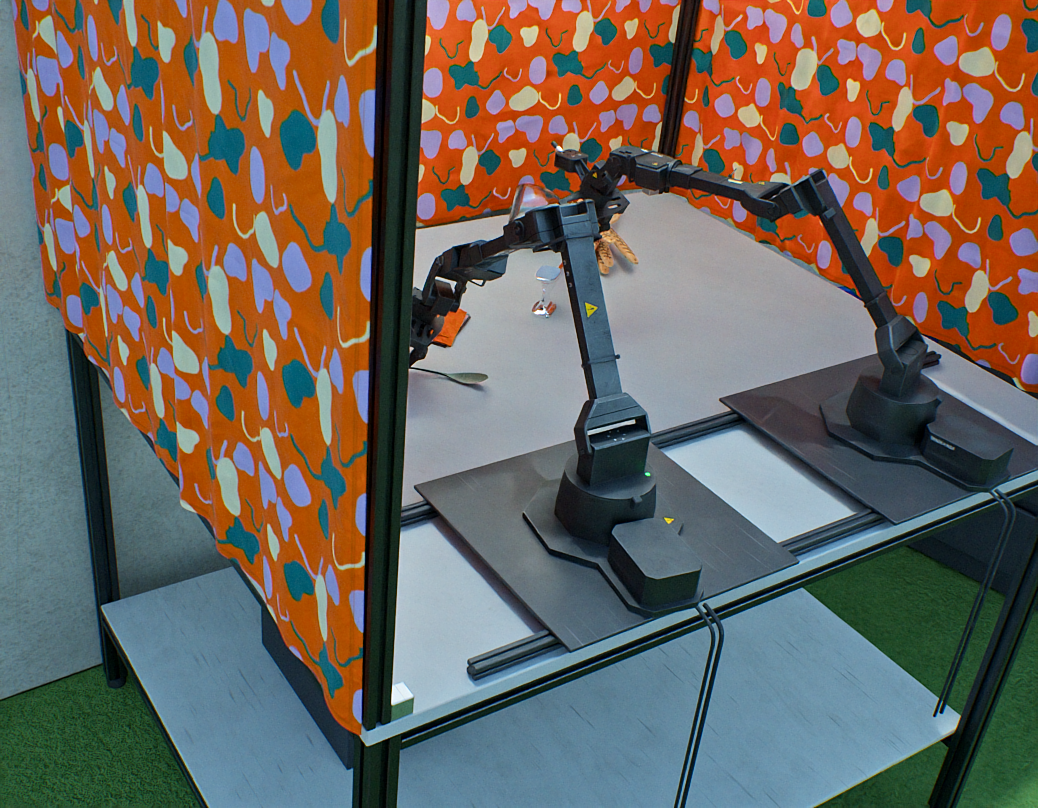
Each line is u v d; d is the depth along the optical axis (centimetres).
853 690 250.1
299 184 115.2
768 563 165.1
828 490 186.2
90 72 163.5
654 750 231.5
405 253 108.0
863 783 260.8
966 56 214.2
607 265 242.8
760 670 252.8
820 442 192.8
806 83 247.6
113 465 248.2
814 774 229.8
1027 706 285.4
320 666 141.1
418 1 96.9
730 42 260.7
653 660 252.5
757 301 240.9
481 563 164.0
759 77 256.9
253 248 129.8
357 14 96.9
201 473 163.7
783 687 249.1
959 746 244.5
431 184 254.0
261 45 115.6
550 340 219.6
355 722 135.7
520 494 173.7
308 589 138.8
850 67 237.5
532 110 260.7
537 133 264.2
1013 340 220.8
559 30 254.4
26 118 199.5
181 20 131.6
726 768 229.2
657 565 153.8
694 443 194.3
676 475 181.3
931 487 184.5
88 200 183.0
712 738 235.4
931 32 219.3
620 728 235.5
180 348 155.2
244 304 136.2
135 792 242.3
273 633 239.0
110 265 175.7
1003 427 201.8
